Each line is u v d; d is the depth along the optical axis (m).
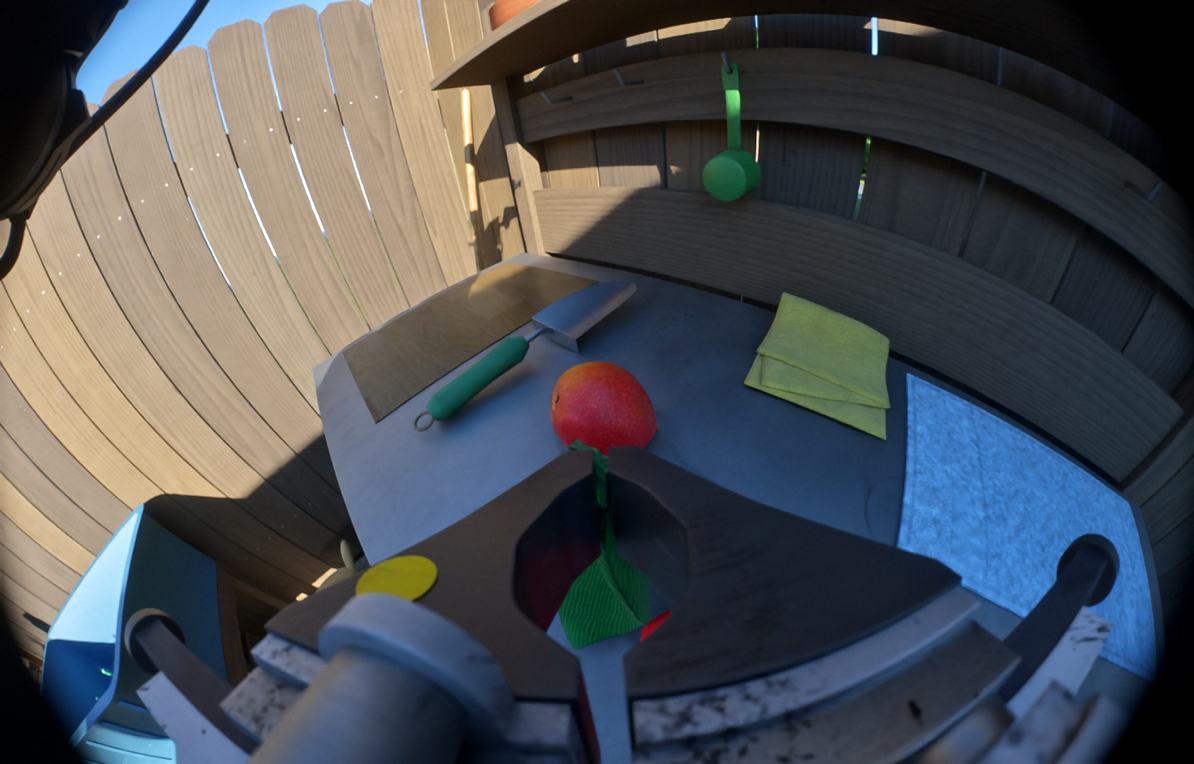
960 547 0.125
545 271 0.560
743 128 0.307
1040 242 0.114
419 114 0.606
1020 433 0.163
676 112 0.310
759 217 0.334
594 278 0.509
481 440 0.272
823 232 0.289
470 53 0.275
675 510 0.053
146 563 0.224
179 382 0.385
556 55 0.333
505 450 0.261
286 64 0.288
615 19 0.222
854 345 0.277
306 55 0.308
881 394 0.236
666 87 0.293
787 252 0.336
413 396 0.331
